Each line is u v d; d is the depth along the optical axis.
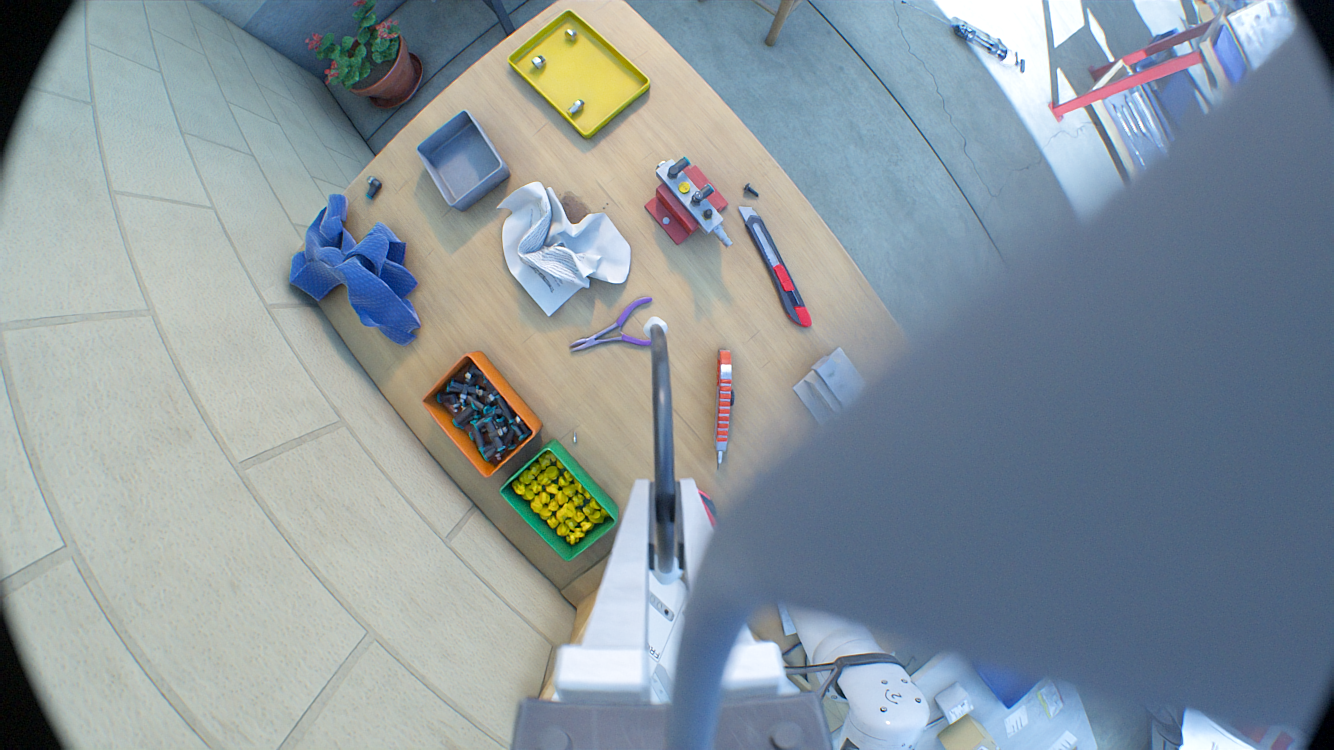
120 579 0.153
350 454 0.492
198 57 0.523
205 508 0.263
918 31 1.419
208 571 0.234
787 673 0.542
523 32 0.571
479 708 0.392
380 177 0.587
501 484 0.666
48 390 0.141
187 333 0.330
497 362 0.641
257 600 0.262
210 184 0.462
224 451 0.315
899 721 0.394
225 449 0.317
